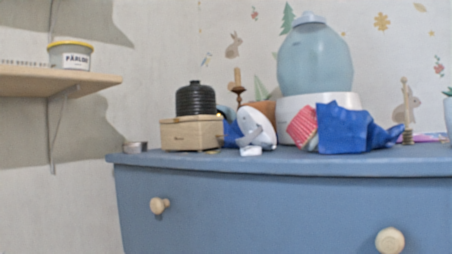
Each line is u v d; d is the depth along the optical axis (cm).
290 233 35.7
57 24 58.1
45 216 53.7
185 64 95.3
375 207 28.8
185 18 96.2
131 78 76.5
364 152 33.6
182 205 48.5
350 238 30.6
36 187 52.8
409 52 59.4
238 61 91.8
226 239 42.6
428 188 25.1
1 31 47.0
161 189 52.0
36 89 44.8
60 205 57.0
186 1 97.0
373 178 29.1
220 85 96.8
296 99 50.4
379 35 63.9
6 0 47.3
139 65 79.0
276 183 37.0
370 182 29.3
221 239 43.2
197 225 46.4
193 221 47.0
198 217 46.2
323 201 32.9
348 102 47.9
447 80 54.0
